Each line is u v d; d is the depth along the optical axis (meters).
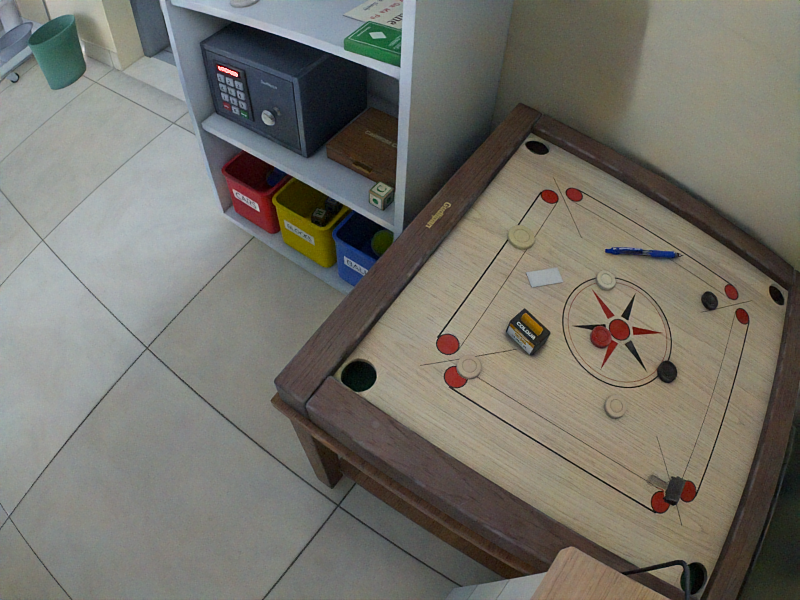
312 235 1.175
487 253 0.754
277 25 0.733
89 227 1.410
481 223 0.783
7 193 1.499
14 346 1.192
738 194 0.774
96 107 1.728
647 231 0.789
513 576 0.884
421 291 0.718
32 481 1.003
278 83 0.899
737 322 0.702
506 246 0.762
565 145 0.870
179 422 1.117
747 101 0.646
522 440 0.611
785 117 0.612
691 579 0.536
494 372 0.658
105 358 1.191
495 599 0.491
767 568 0.781
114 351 1.202
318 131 1.007
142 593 0.901
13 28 1.883
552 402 0.637
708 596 0.476
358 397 0.619
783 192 0.701
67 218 1.430
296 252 1.285
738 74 0.626
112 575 0.913
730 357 0.670
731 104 0.671
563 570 0.310
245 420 1.129
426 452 0.585
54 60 1.686
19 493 0.982
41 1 1.856
